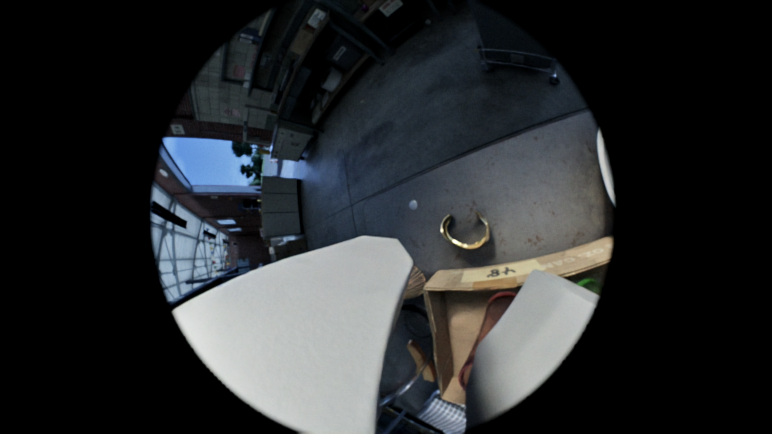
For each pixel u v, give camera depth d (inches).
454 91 29.89
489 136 26.10
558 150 3.53
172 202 79.92
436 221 8.49
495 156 5.92
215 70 24.33
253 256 534.16
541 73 12.64
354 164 61.05
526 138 4.63
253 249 542.86
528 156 4.72
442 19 24.20
